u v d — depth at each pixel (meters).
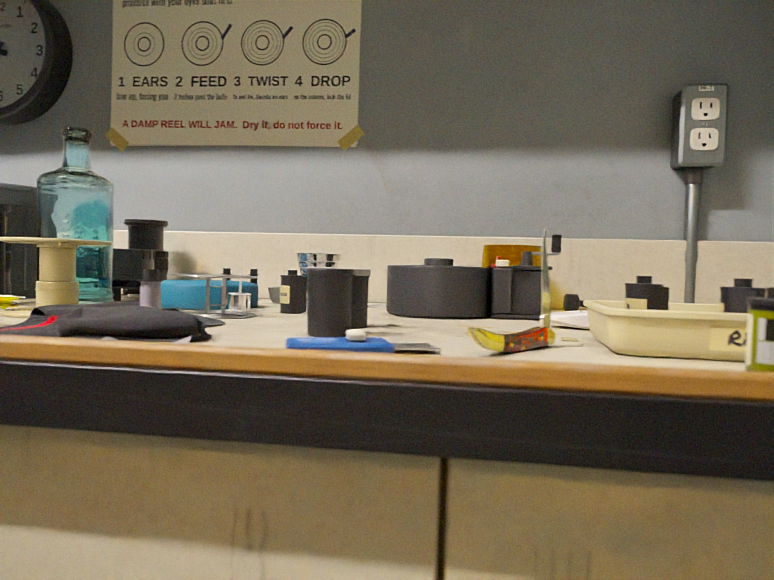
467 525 0.277
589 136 0.814
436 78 0.842
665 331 0.350
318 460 0.286
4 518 0.313
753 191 0.785
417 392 0.256
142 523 0.301
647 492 0.264
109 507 0.304
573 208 0.820
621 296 0.797
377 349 0.334
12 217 0.710
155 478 0.299
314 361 0.262
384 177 0.858
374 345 0.334
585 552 0.269
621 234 0.812
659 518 0.264
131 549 0.303
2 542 0.314
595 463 0.246
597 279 0.801
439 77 0.841
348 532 0.285
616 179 0.811
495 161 0.834
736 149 0.787
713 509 0.260
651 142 0.802
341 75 0.861
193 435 0.272
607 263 0.798
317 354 0.263
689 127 0.753
